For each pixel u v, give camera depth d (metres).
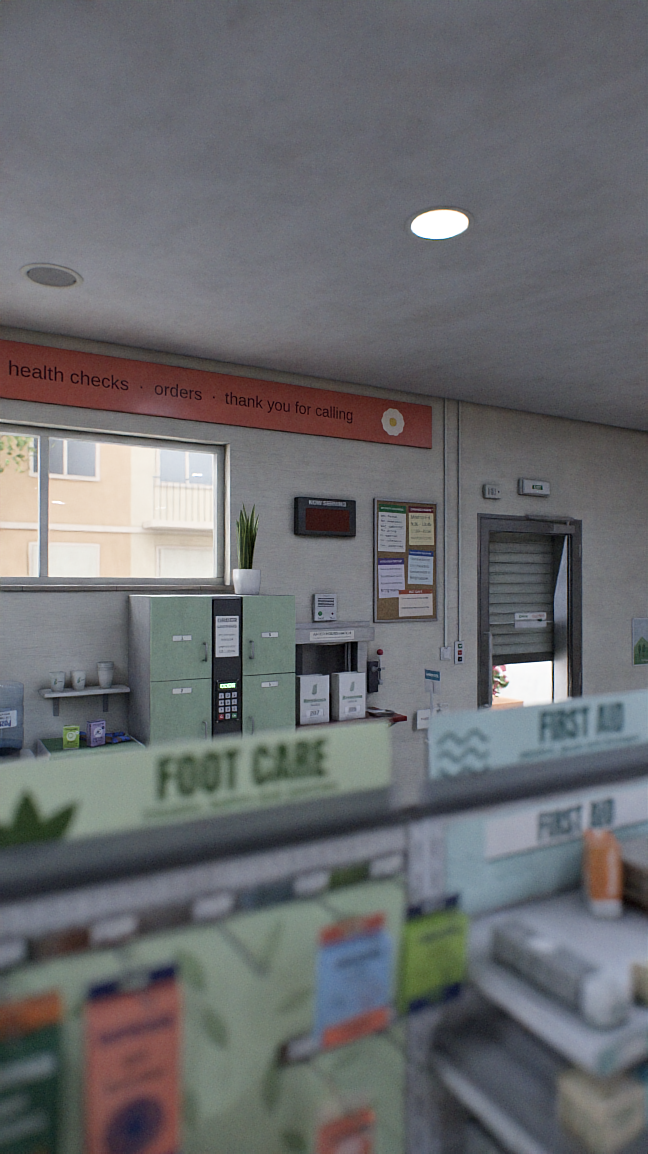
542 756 1.319
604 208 2.357
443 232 2.509
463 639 4.822
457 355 3.866
